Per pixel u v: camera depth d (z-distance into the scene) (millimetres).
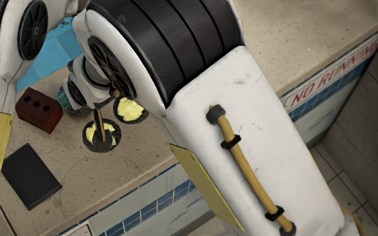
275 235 342
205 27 315
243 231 350
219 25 318
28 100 994
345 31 1084
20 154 968
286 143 341
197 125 325
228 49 331
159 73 310
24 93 988
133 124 999
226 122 320
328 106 1520
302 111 1359
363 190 1736
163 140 979
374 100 1453
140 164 957
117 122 1003
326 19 1102
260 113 335
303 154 346
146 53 305
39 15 420
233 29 324
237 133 332
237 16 327
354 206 1737
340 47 1065
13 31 389
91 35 342
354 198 1752
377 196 1667
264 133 337
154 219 1344
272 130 338
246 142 333
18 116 1007
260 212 338
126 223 1216
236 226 357
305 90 1217
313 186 348
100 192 934
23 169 952
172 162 985
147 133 988
